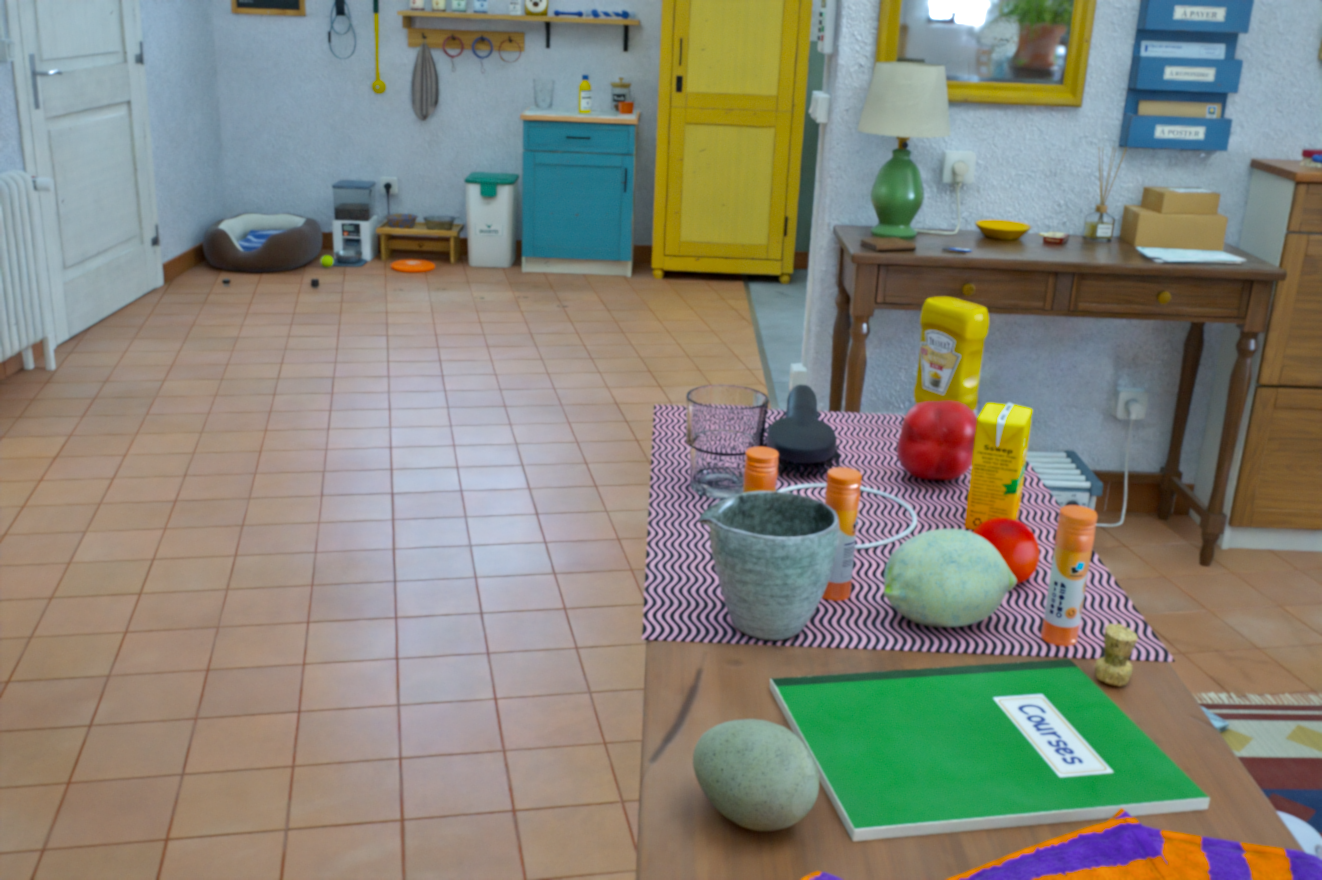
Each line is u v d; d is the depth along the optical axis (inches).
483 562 134.34
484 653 116.40
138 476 153.12
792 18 248.34
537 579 131.01
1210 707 111.98
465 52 267.77
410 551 136.20
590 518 146.37
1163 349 148.32
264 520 142.36
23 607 121.20
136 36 227.61
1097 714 33.87
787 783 27.96
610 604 126.39
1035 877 26.91
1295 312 135.57
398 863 88.47
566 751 102.05
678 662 36.26
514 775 98.71
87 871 86.46
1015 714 33.71
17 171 181.90
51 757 98.63
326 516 144.08
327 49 268.01
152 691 108.11
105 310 219.54
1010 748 32.18
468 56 268.02
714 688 35.00
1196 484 152.39
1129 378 149.50
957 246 133.80
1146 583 135.68
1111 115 140.02
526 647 117.64
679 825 29.25
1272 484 141.79
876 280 130.20
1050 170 142.01
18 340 182.14
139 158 231.01
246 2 264.92
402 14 258.97
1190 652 121.66
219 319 222.29
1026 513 47.61
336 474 156.16
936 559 37.41
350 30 266.72
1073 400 150.46
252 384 188.49
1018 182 142.49
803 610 36.92
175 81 247.55
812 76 268.22
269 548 135.56
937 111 130.91
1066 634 37.81
